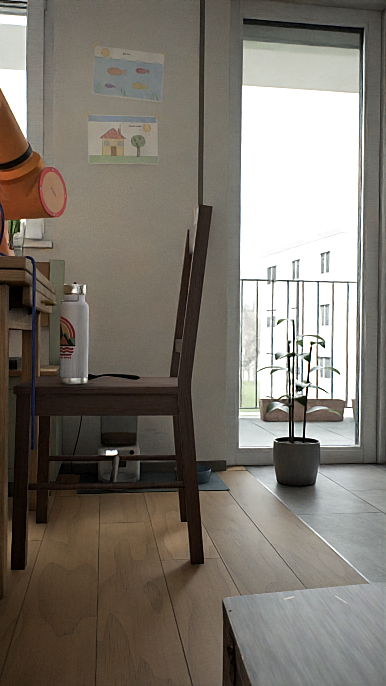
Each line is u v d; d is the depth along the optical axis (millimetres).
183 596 1407
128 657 1137
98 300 2668
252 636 803
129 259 2685
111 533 1854
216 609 1342
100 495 2298
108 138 2667
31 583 1473
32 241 2598
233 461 2858
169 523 1960
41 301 1697
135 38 2680
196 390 2730
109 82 2665
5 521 1400
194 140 2720
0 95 1314
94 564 1600
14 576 1515
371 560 1650
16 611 1322
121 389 1584
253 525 1948
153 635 1222
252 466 2848
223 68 2735
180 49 2708
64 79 2640
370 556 1680
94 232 2663
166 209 2705
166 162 2704
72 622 1274
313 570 1574
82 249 2656
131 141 2680
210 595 1414
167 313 2710
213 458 2743
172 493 2338
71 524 1939
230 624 843
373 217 2943
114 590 1437
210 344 2737
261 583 1487
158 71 2694
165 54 2697
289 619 845
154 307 2701
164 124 2701
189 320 1602
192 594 1419
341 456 2931
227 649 838
